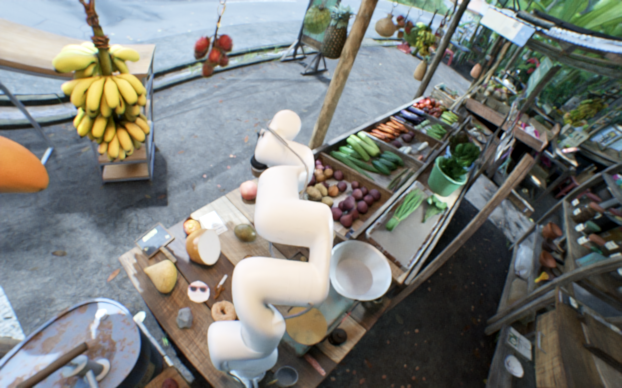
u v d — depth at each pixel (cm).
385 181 181.8
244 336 55.3
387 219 140.3
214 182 244.3
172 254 107.1
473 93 394.8
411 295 224.3
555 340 135.3
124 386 80.1
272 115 331.2
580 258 167.2
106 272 161.6
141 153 206.9
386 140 215.4
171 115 285.0
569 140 342.4
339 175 171.9
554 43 867.8
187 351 84.3
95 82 54.4
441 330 207.5
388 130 220.3
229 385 80.9
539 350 138.9
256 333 49.8
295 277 51.4
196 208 221.9
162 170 235.1
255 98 346.0
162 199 216.6
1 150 47.1
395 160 190.6
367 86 461.9
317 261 53.8
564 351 128.1
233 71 379.3
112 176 205.4
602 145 425.2
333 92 156.7
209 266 109.4
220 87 343.7
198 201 226.7
